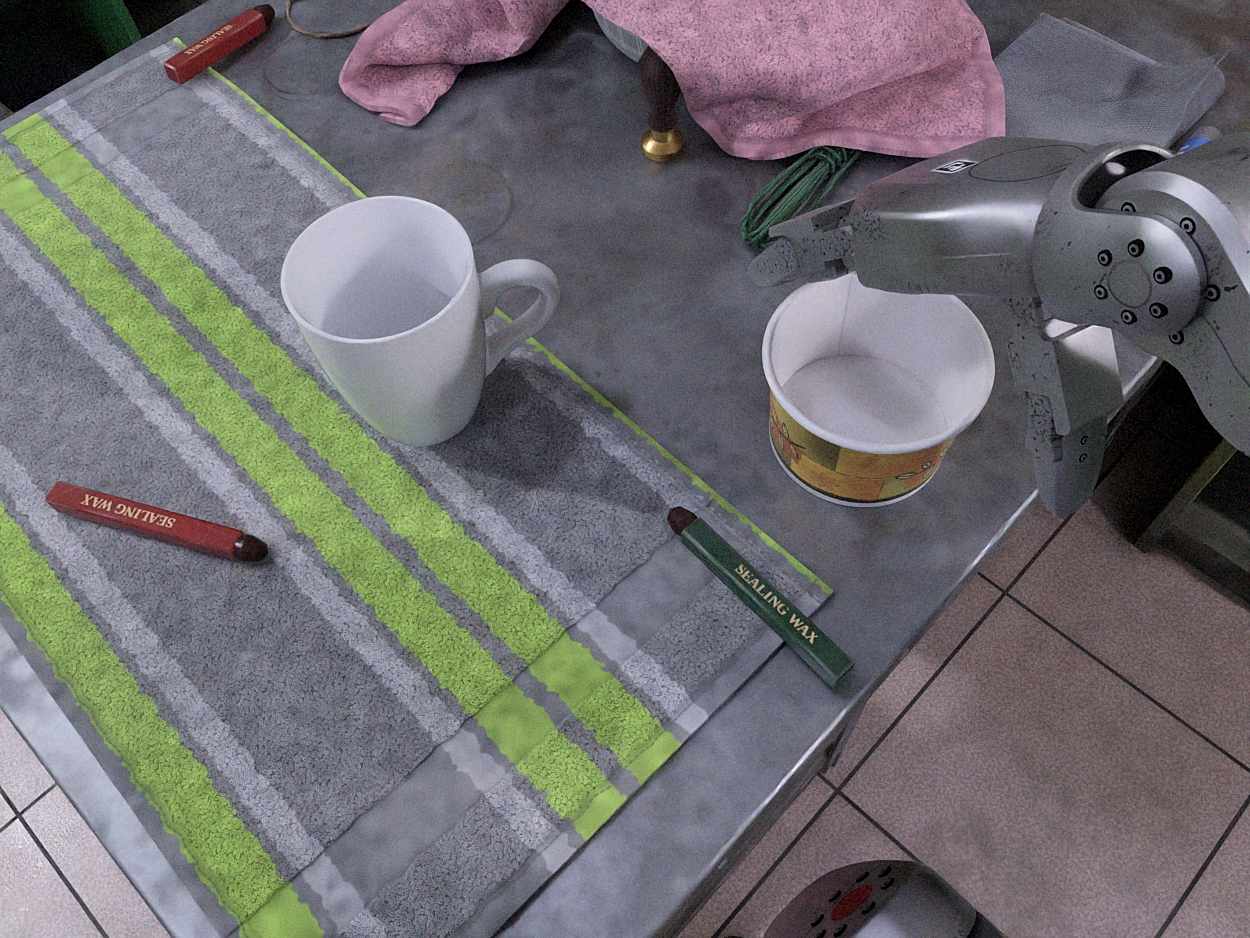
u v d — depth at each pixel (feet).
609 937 1.302
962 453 1.629
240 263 1.873
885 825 3.938
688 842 1.355
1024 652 4.253
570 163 1.985
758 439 1.658
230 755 1.423
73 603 1.551
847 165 1.919
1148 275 0.966
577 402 1.691
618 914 1.315
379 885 1.330
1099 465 1.313
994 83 1.945
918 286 1.226
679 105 2.052
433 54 2.058
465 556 1.560
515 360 1.738
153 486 1.645
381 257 1.560
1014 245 1.118
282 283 1.409
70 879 3.967
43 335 1.810
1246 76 2.023
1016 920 3.755
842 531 1.570
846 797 3.995
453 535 1.578
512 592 1.527
